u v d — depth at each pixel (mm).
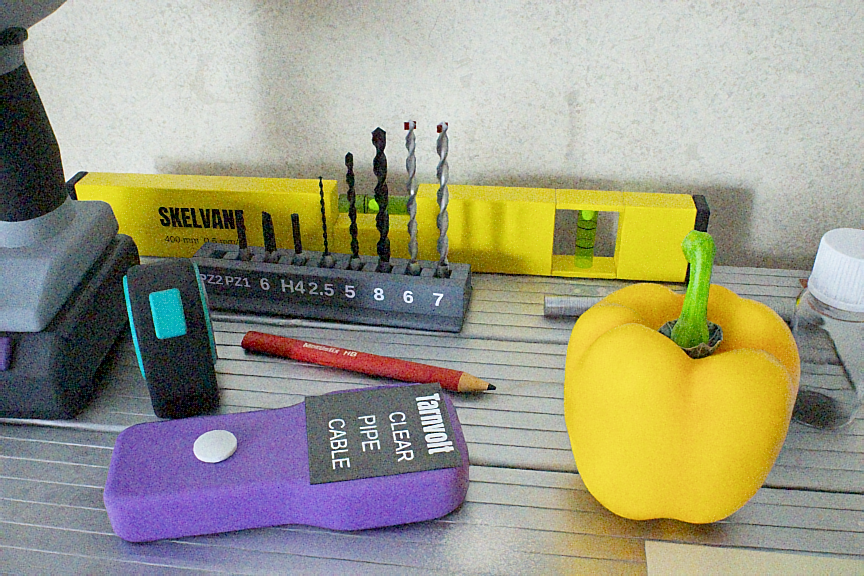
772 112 510
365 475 331
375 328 470
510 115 533
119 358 445
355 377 429
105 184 518
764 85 502
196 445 342
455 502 342
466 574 321
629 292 346
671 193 546
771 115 511
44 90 565
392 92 535
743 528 339
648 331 302
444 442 347
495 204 493
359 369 428
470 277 482
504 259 512
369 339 458
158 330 374
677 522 343
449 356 443
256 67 538
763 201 541
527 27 503
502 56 514
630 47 501
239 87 546
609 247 573
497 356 445
